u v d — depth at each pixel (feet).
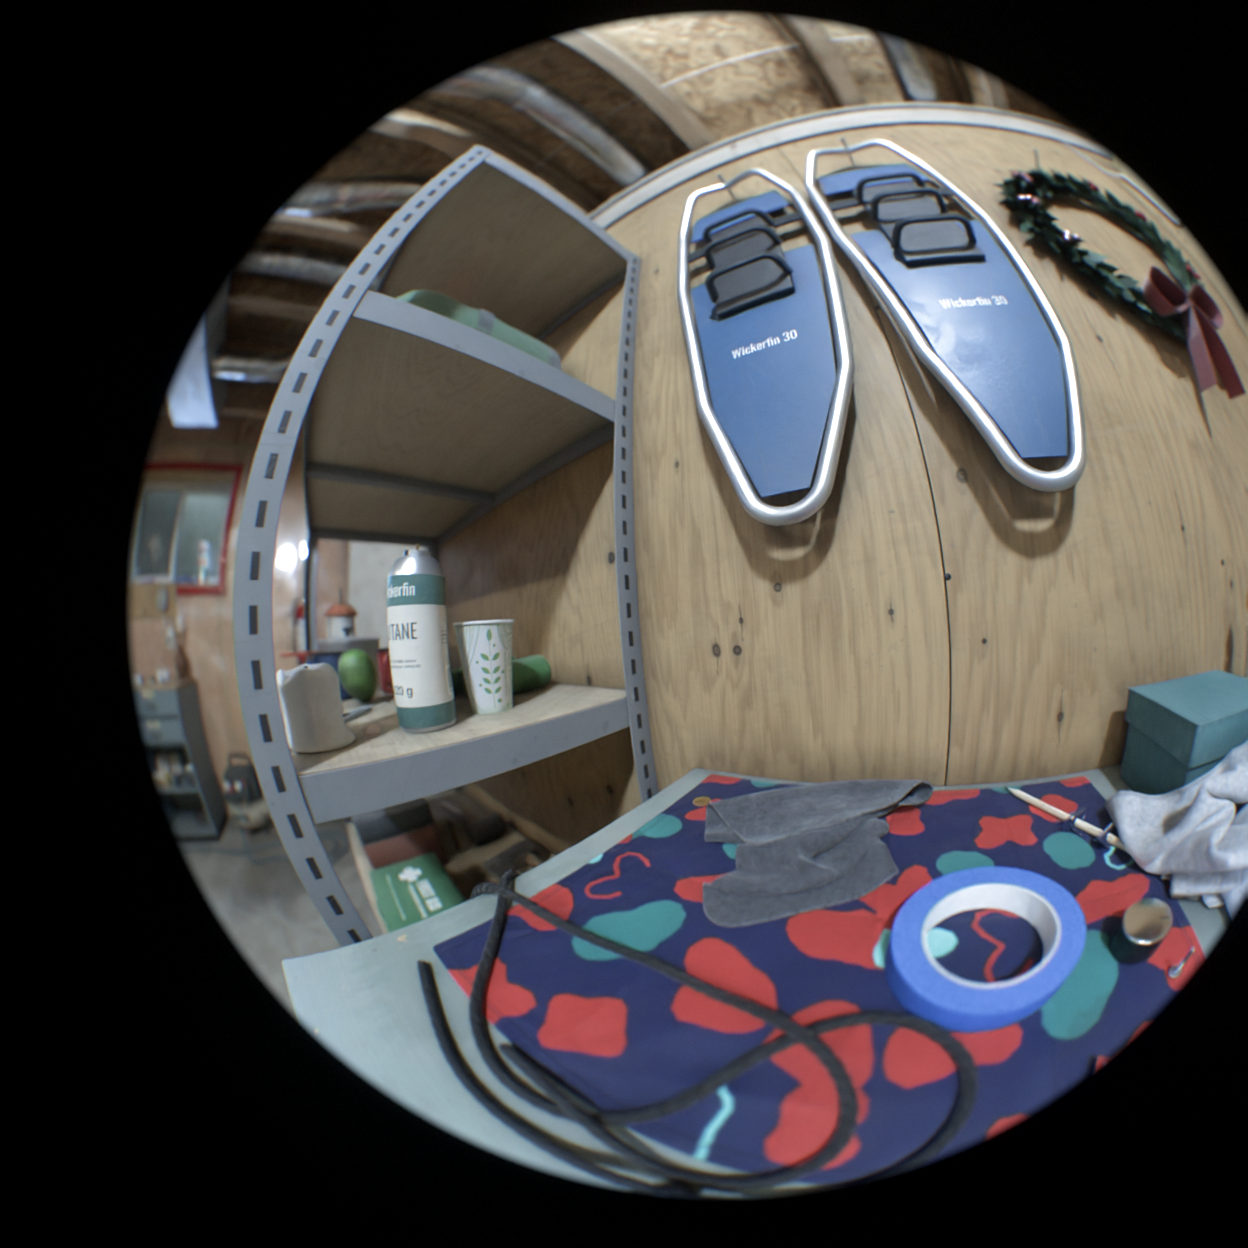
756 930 0.515
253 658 0.288
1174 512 0.516
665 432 1.508
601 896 0.619
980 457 0.914
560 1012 0.271
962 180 0.626
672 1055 0.217
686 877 0.708
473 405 1.222
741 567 1.335
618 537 1.488
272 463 0.309
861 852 0.672
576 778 1.851
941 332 0.813
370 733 0.736
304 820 0.312
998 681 0.906
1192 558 0.476
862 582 1.125
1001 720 0.893
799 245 1.151
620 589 1.478
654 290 1.579
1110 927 0.168
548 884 0.638
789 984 0.364
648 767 1.507
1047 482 0.678
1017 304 0.652
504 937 0.422
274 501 0.337
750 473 1.139
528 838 2.258
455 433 1.389
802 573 1.223
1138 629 0.635
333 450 1.026
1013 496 0.869
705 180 1.419
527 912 0.519
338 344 0.494
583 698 1.429
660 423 1.523
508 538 2.169
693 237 1.338
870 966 0.368
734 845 0.842
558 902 0.575
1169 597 0.553
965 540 0.958
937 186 0.722
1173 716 0.348
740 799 1.002
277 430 0.299
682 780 1.305
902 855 0.676
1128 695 0.593
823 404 1.020
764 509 1.086
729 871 0.724
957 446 0.950
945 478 0.979
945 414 0.958
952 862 0.590
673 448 1.485
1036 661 0.842
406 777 0.626
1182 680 0.441
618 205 1.873
